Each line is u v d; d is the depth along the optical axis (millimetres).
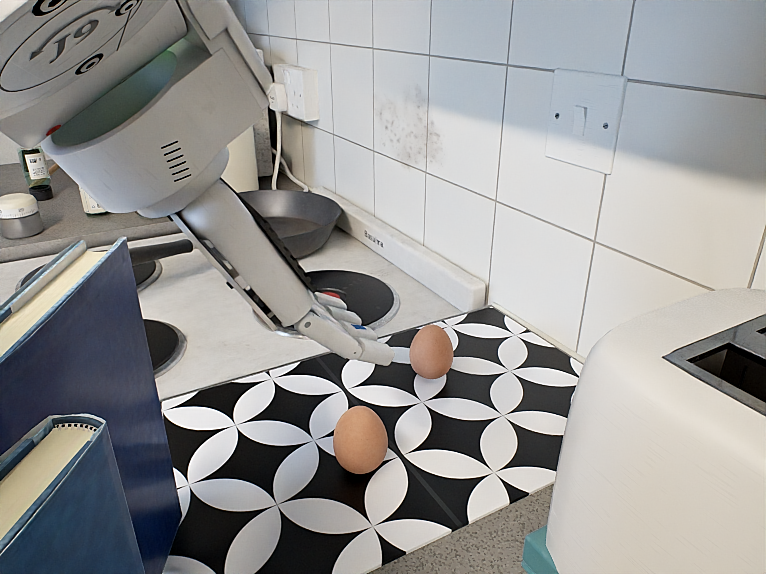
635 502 281
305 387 574
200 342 691
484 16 641
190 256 926
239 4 1337
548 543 363
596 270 579
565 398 557
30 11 123
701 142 458
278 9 1143
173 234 1015
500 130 658
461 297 745
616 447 286
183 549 404
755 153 424
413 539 411
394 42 808
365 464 447
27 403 235
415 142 816
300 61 1104
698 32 441
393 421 527
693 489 251
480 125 686
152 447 372
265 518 428
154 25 214
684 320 318
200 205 257
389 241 883
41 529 160
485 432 513
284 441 503
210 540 411
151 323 716
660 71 475
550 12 560
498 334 664
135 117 224
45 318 252
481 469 472
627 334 305
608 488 295
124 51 213
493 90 654
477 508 436
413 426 521
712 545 247
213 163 262
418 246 840
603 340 306
